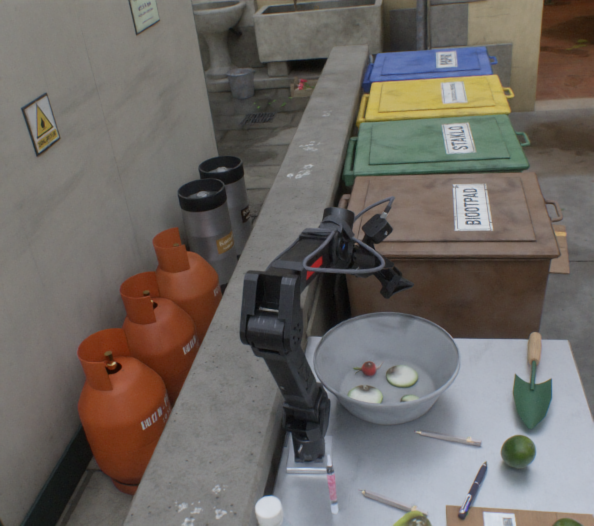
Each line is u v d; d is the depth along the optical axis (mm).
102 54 2648
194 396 1304
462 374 1418
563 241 3455
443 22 4969
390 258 1766
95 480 2409
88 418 2148
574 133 4720
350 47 3670
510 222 1800
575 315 2924
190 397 1303
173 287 2729
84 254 2489
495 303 1793
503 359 1445
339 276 2504
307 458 1227
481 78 2960
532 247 1691
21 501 2083
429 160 2231
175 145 3429
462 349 1490
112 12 2739
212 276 2814
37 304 2181
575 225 3601
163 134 3270
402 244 1779
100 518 2258
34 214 2170
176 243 2771
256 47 6886
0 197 1995
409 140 2408
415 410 1266
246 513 1052
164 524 1049
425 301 1833
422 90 2906
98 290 2594
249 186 4557
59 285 2315
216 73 6735
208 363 1389
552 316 2936
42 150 2211
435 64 3243
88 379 2133
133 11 2927
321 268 1047
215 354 1413
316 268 1044
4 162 2016
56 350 2291
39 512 2159
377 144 2410
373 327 1477
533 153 4498
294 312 991
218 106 6275
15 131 2072
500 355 1458
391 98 2858
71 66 2411
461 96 2773
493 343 1495
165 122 3297
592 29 7183
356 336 1471
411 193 2025
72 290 2401
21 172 2101
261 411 1246
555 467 1181
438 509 1133
